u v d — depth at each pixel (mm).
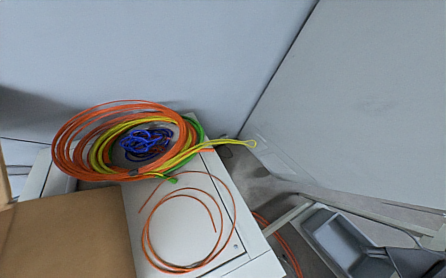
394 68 206
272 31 269
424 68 184
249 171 1111
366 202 955
